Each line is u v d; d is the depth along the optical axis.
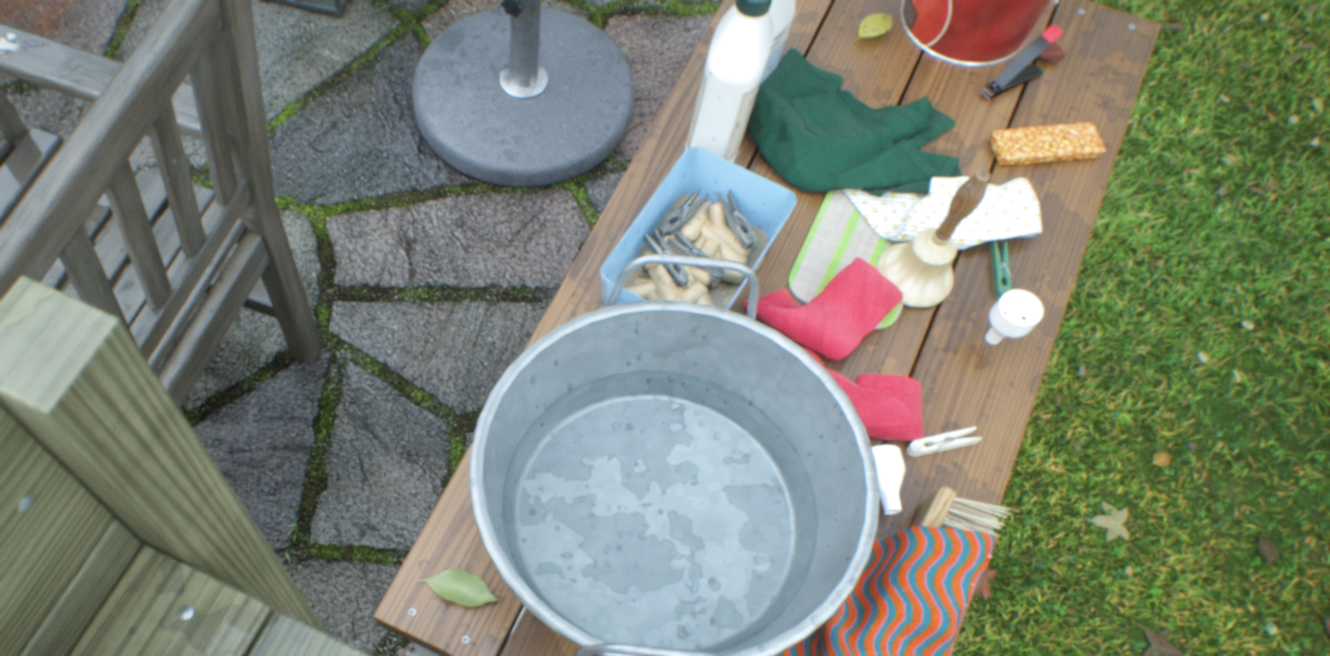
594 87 2.087
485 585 0.908
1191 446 1.817
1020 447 1.833
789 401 0.900
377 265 1.996
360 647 1.696
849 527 0.832
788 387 0.893
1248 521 1.774
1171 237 2.009
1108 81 1.146
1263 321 1.933
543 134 2.039
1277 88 2.149
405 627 0.903
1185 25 2.215
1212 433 1.842
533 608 0.776
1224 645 1.680
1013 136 1.097
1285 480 1.803
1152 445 1.806
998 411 0.983
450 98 2.078
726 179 1.030
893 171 1.066
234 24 1.138
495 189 2.065
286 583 0.632
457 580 0.915
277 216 1.543
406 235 2.024
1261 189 2.045
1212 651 1.675
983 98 1.137
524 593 0.779
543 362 0.886
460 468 0.963
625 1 2.268
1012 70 1.115
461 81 2.095
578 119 2.054
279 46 2.225
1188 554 1.738
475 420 1.853
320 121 2.140
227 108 1.281
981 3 1.082
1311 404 1.847
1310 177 2.048
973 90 1.142
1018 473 1.813
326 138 2.122
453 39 2.144
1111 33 1.174
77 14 2.264
